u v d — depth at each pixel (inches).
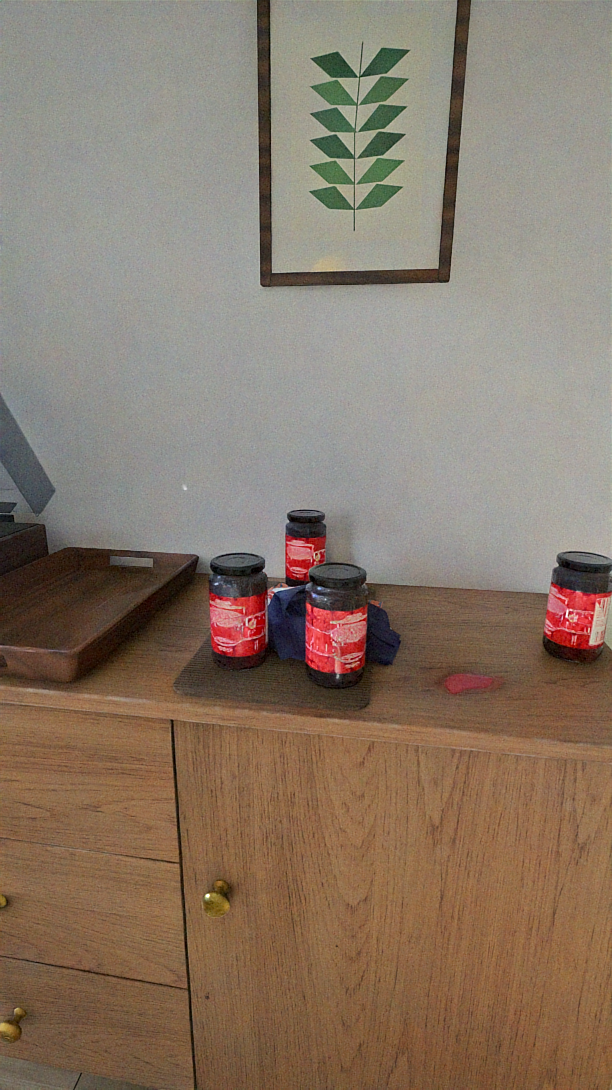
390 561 37.45
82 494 39.73
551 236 30.81
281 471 36.94
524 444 34.04
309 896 24.49
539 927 22.98
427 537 36.59
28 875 26.94
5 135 33.91
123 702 22.64
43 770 24.94
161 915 26.25
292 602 27.74
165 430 37.44
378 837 23.03
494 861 22.44
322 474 36.55
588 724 21.09
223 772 23.38
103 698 22.76
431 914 23.69
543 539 35.43
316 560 34.17
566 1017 24.06
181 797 24.11
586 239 30.59
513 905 22.89
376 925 24.34
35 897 27.28
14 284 36.35
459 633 29.30
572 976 23.40
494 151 30.15
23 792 25.50
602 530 34.70
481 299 32.23
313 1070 27.51
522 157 30.02
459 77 28.97
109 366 36.84
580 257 30.87
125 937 27.05
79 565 38.94
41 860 26.52
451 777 21.69
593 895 22.14
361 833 23.11
